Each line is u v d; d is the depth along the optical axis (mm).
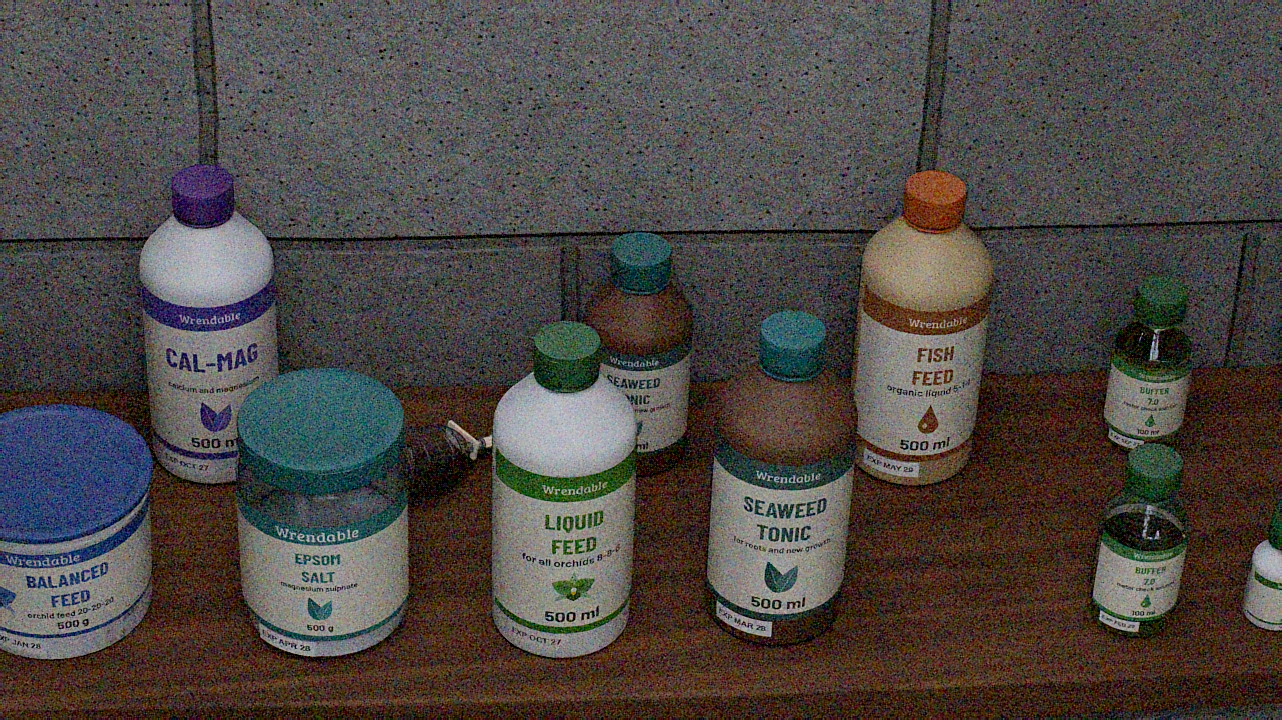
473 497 1611
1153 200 1689
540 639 1490
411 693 1470
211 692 1461
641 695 1479
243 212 1629
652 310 1589
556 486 1437
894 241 1584
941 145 1654
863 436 1634
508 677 1484
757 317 1703
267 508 1507
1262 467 1667
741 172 1649
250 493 1508
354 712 1464
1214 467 1665
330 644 1481
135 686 1461
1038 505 1628
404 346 1688
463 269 1664
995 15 1613
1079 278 1712
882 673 1501
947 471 1638
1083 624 1541
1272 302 1737
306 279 1657
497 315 1683
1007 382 1729
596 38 1595
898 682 1495
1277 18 1634
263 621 1484
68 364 1671
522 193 1642
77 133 1592
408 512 1507
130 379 1681
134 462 1483
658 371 1597
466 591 1541
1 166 1598
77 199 1614
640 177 1644
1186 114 1661
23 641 1465
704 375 1721
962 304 1577
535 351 1431
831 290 1698
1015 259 1700
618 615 1503
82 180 1608
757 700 1487
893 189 1666
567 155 1632
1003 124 1651
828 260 1687
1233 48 1641
